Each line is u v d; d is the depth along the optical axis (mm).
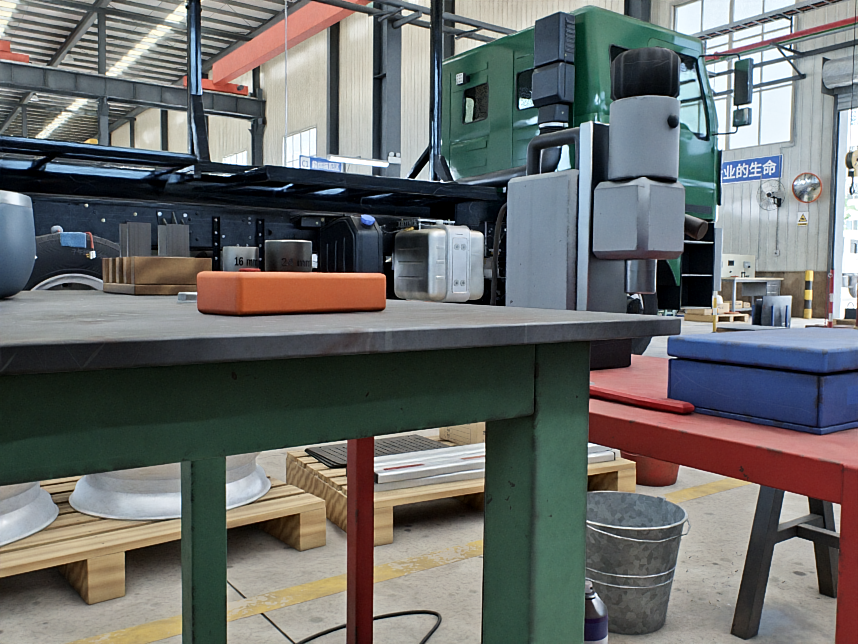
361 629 1082
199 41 5215
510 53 7231
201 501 1039
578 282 1023
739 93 7201
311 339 337
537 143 1124
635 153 942
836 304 15869
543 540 483
